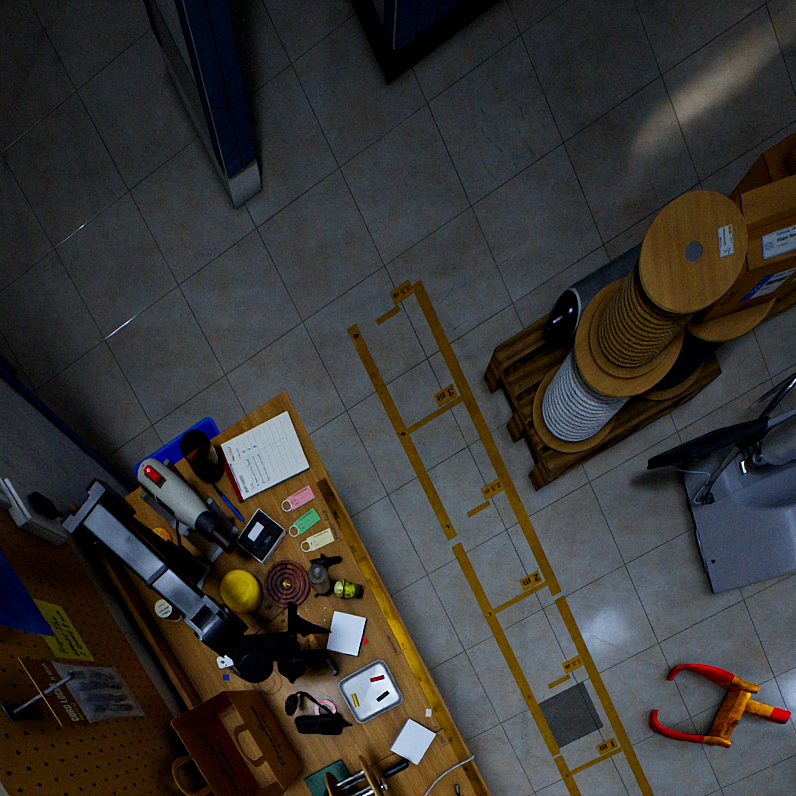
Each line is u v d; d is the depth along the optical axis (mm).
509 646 1759
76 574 737
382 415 1639
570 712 1792
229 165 1417
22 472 774
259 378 1641
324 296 1581
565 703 1787
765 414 1204
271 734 869
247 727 731
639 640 1728
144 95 1507
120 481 1357
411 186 1509
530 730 1814
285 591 911
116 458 1719
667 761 1805
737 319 1194
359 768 985
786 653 1705
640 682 1756
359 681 946
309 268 1569
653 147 1452
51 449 956
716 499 1506
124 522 503
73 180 1563
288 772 843
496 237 1521
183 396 1666
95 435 1709
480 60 1438
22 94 1526
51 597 629
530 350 1457
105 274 1609
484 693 1799
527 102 1450
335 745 978
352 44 1450
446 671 1791
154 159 1537
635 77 1423
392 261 1551
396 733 966
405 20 1310
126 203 1566
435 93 1460
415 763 947
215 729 918
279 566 903
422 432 1641
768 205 1020
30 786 425
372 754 977
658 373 1193
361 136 1492
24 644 522
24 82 1520
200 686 972
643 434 1601
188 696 912
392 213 1526
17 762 425
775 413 1566
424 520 1695
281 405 863
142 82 1500
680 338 1176
